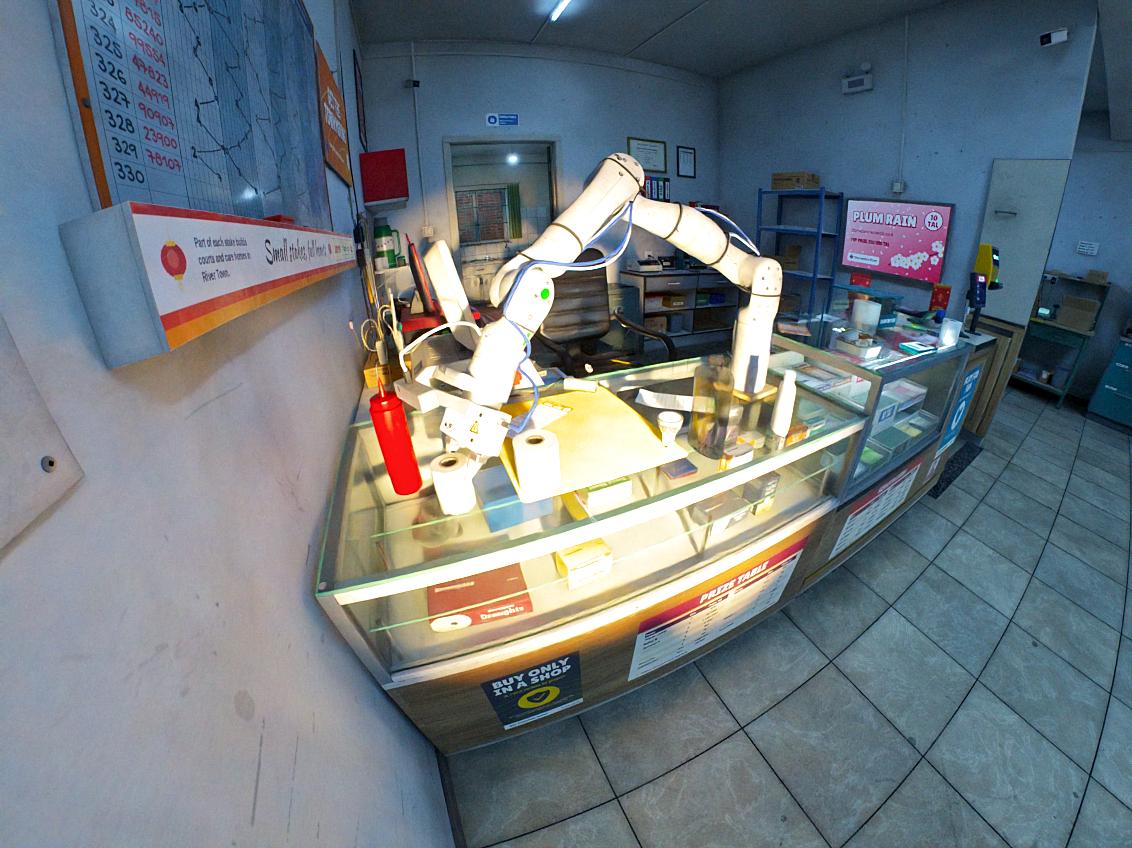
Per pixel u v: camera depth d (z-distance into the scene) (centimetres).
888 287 231.4
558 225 57.2
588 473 66.0
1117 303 175.2
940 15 121.6
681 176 350.8
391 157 191.2
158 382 23.4
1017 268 138.2
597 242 354.3
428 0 170.2
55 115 11.3
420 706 61.8
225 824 14.6
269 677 28.5
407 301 181.3
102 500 15.6
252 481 38.1
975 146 139.5
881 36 159.3
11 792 5.5
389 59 220.6
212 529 27.7
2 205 9.2
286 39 52.3
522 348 57.0
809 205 276.5
